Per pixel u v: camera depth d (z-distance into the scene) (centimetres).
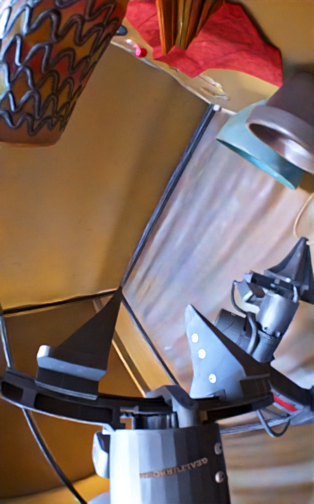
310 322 34.0
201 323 13.4
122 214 63.5
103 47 9.0
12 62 5.5
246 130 22.6
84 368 6.2
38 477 39.8
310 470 9.7
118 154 47.3
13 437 54.8
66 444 68.4
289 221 37.8
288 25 5.1
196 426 5.6
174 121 48.5
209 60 18.4
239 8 5.7
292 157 19.7
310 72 9.3
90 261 71.7
